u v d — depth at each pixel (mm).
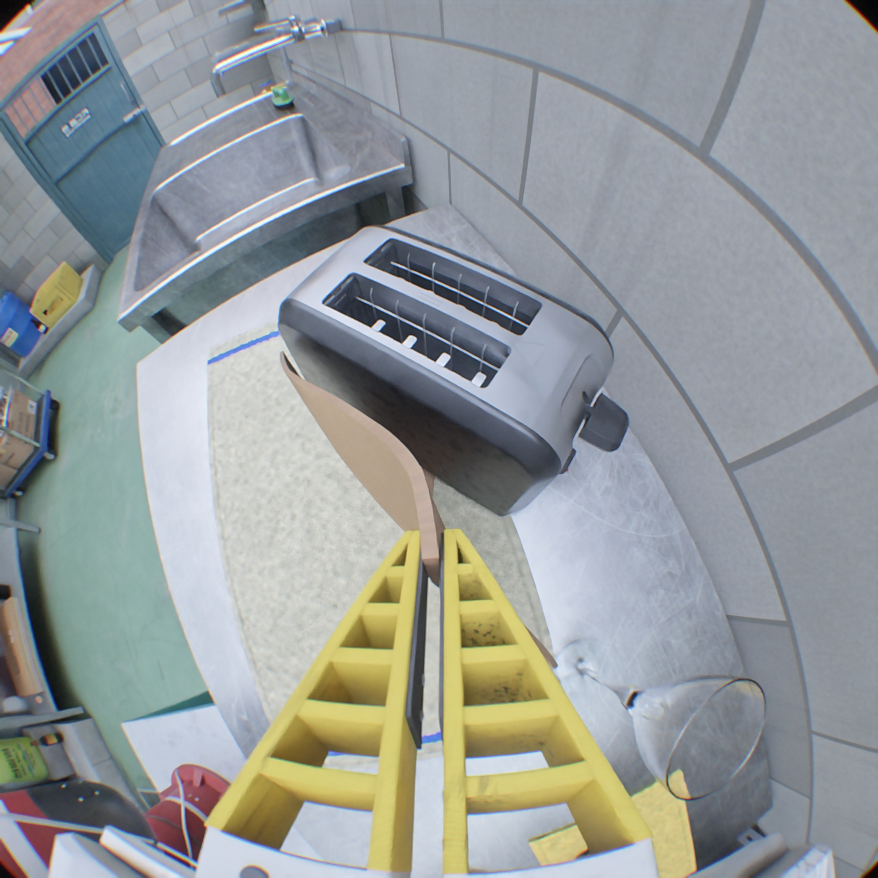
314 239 695
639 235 257
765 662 268
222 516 393
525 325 280
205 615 359
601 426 248
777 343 177
